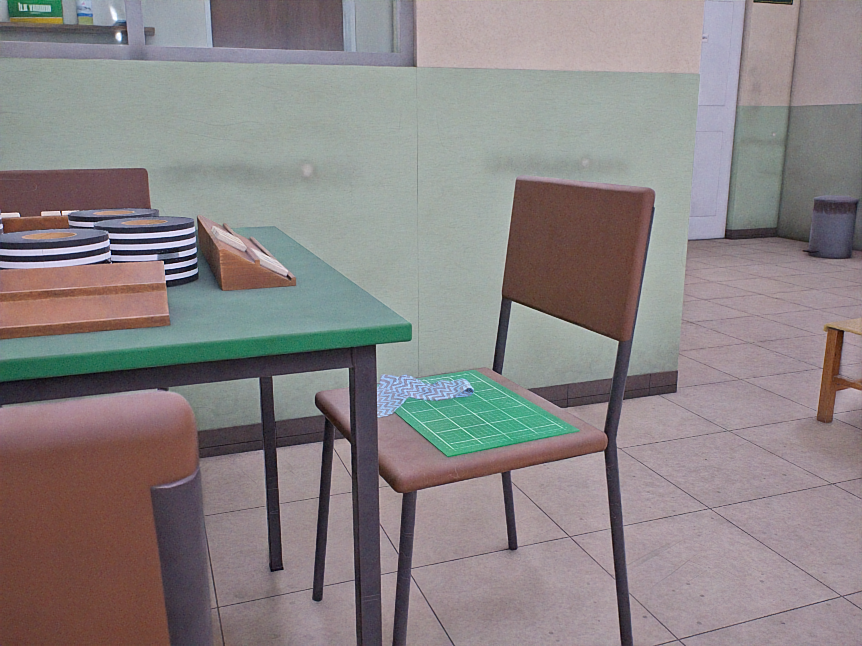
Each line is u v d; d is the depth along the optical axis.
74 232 0.885
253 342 0.727
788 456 2.248
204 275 1.034
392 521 1.884
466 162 2.327
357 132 2.195
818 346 3.374
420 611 1.533
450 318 2.425
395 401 1.387
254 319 0.794
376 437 0.826
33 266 0.807
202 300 0.883
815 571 1.666
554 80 2.364
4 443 0.249
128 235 0.927
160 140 2.024
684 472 2.146
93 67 1.934
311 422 2.341
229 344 0.719
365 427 0.819
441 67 2.238
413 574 1.660
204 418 2.230
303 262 1.132
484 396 1.418
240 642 1.442
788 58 6.373
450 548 1.762
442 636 1.457
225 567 1.689
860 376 2.966
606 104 2.442
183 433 0.269
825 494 2.014
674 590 1.599
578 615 1.518
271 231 1.475
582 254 1.333
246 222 2.146
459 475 1.146
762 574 1.655
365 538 0.849
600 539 1.798
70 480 0.259
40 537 0.262
